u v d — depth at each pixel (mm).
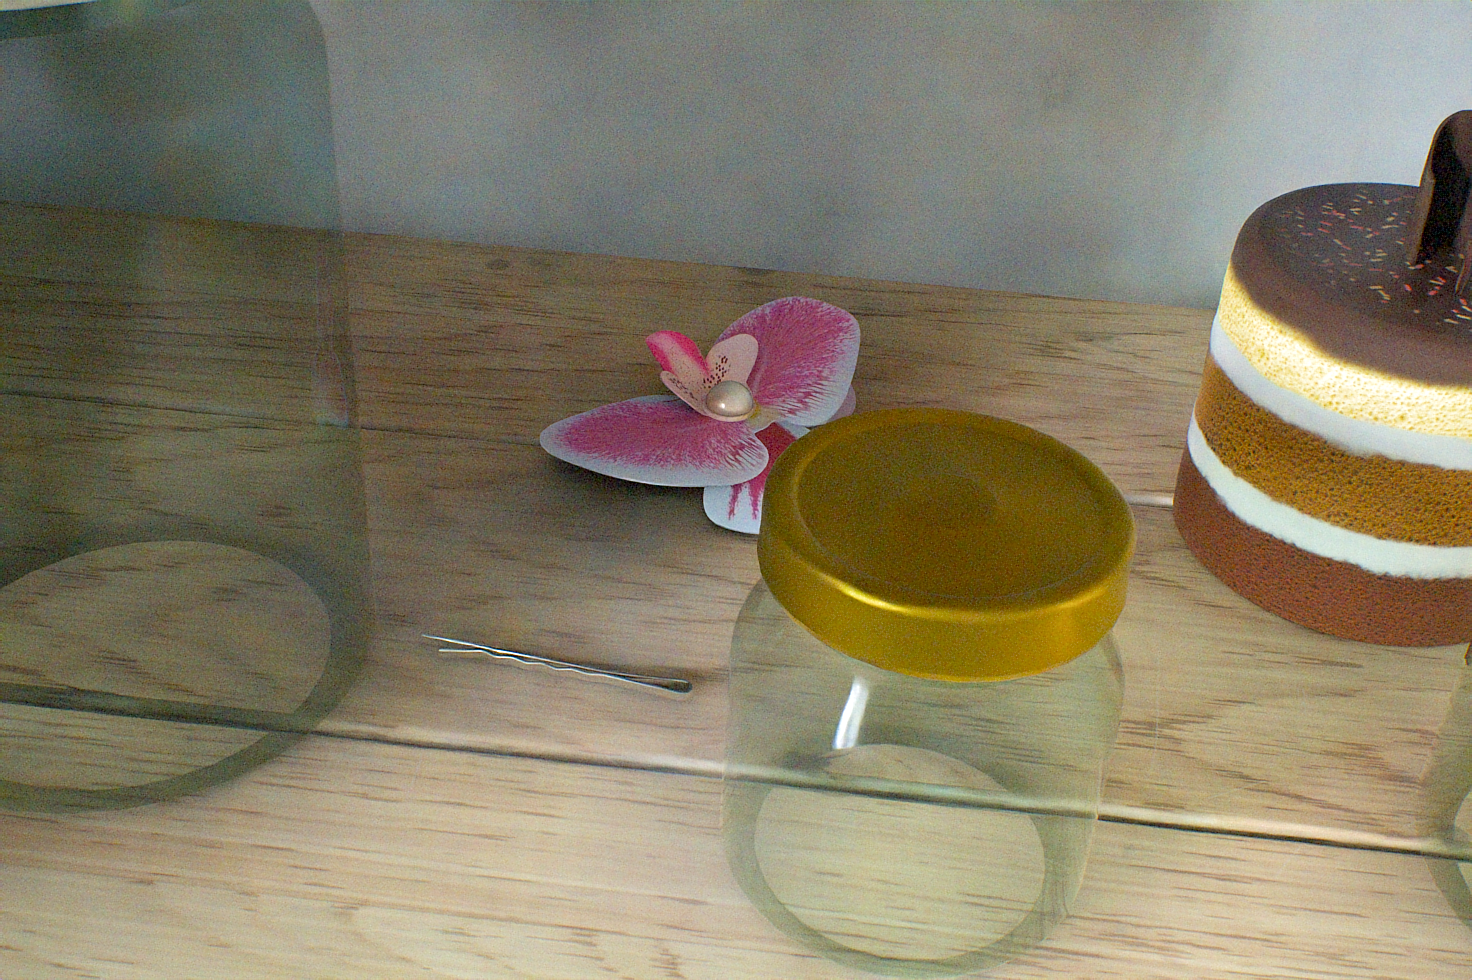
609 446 398
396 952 285
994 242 525
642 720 337
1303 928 300
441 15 503
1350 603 364
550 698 341
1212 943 296
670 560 382
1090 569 254
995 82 496
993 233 523
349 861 301
